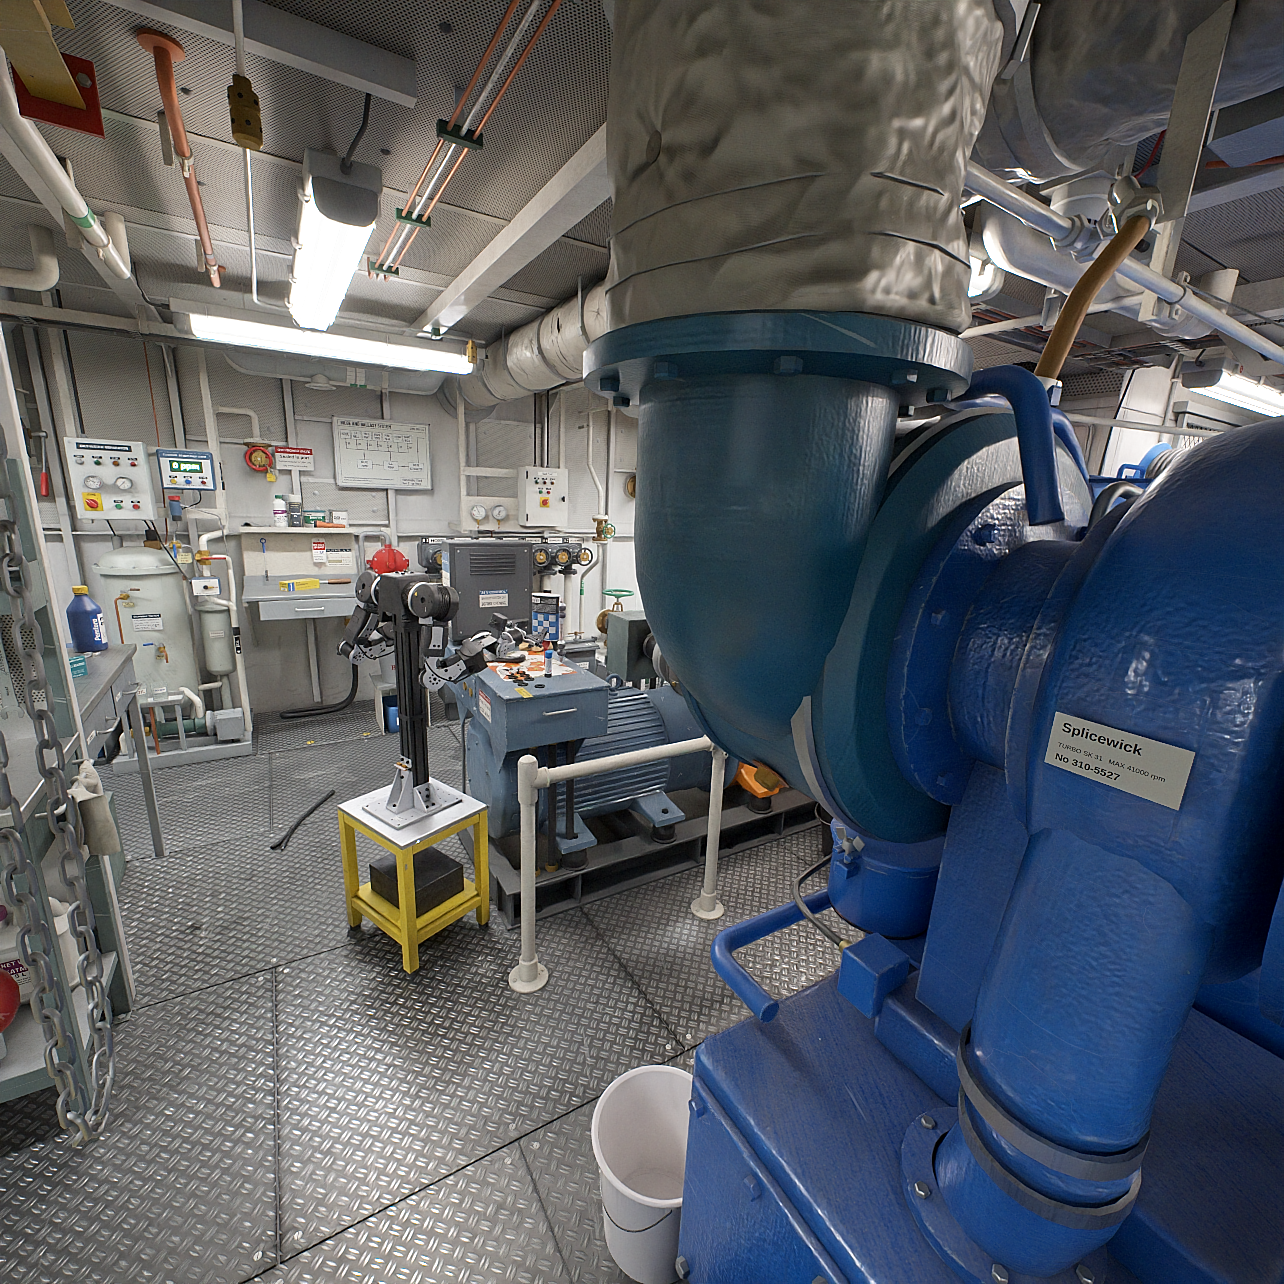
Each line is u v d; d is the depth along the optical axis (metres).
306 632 3.997
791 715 0.568
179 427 3.365
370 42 1.100
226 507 3.478
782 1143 0.604
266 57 1.064
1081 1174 0.391
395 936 1.895
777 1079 0.671
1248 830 0.336
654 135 0.445
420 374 3.273
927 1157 0.578
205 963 1.912
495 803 2.217
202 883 2.285
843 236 0.386
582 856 2.217
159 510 3.122
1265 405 2.961
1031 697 0.453
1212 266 1.905
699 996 1.870
